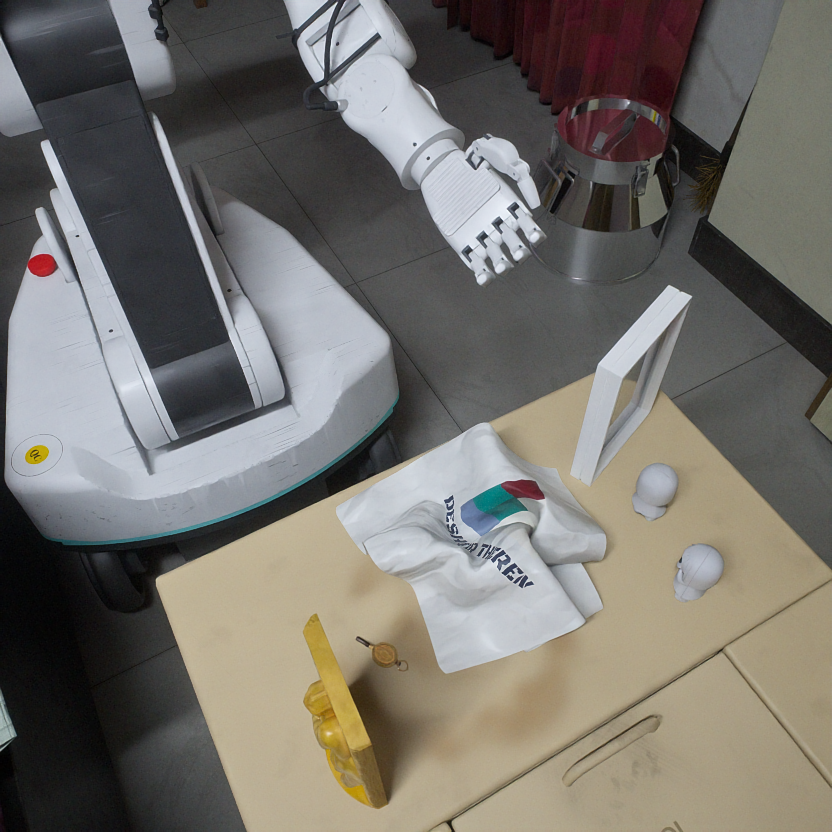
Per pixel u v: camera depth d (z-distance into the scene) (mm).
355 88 756
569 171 1573
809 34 1291
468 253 770
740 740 611
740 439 1457
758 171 1502
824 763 599
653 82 1704
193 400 1000
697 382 1540
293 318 1140
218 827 1081
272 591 691
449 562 645
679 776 596
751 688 636
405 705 630
